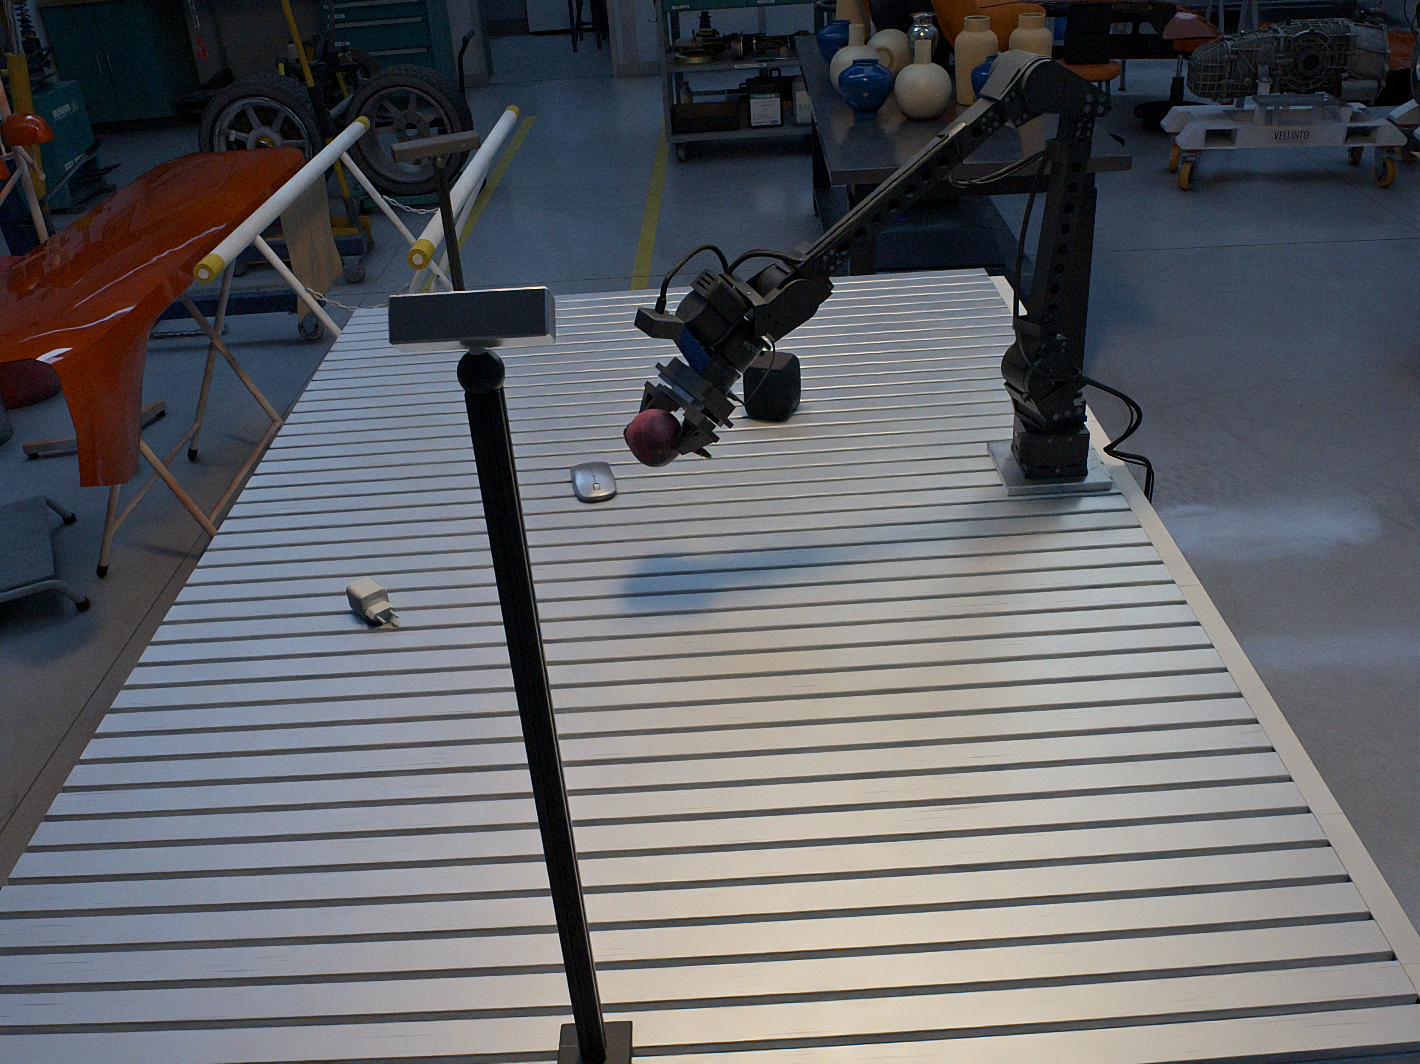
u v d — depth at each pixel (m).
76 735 2.869
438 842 1.282
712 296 1.522
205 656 1.592
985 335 2.325
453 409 2.190
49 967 1.165
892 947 1.133
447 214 2.517
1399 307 4.551
